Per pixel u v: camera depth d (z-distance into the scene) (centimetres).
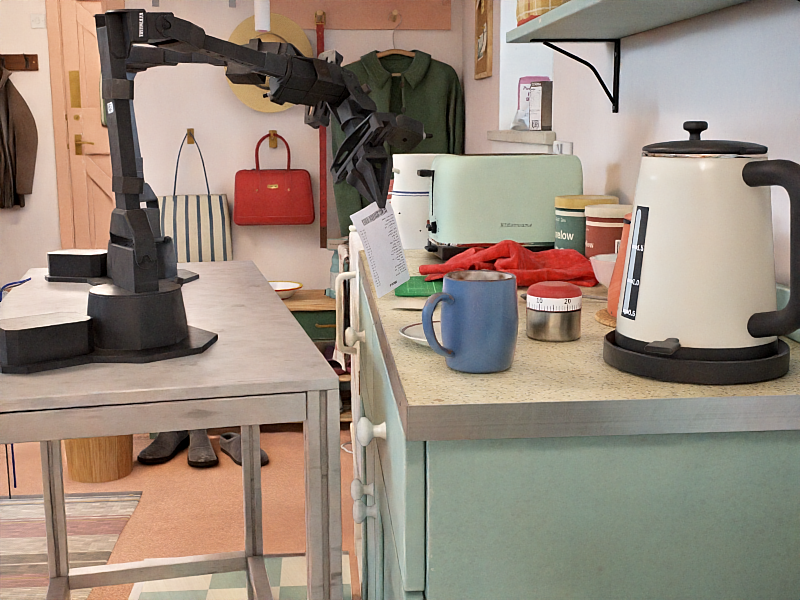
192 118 377.8
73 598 239.8
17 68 633.5
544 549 92.9
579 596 94.1
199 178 382.0
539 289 113.4
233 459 337.6
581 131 210.1
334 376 119.0
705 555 94.4
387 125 140.0
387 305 137.3
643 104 169.6
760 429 91.1
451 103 375.7
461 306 97.7
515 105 305.4
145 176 380.2
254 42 175.5
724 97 135.7
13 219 651.7
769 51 121.9
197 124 378.3
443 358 105.9
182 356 129.6
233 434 352.1
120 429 114.0
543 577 93.4
